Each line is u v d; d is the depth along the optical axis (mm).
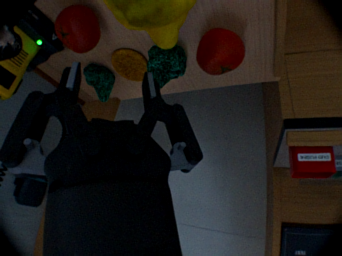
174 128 169
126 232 68
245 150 752
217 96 933
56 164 98
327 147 233
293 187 394
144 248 68
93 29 216
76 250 61
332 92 247
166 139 951
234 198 687
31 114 109
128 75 339
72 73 143
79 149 108
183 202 766
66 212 70
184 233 706
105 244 63
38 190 340
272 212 406
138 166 115
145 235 71
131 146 112
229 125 833
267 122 595
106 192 75
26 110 109
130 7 128
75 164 102
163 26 157
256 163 709
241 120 818
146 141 118
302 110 258
